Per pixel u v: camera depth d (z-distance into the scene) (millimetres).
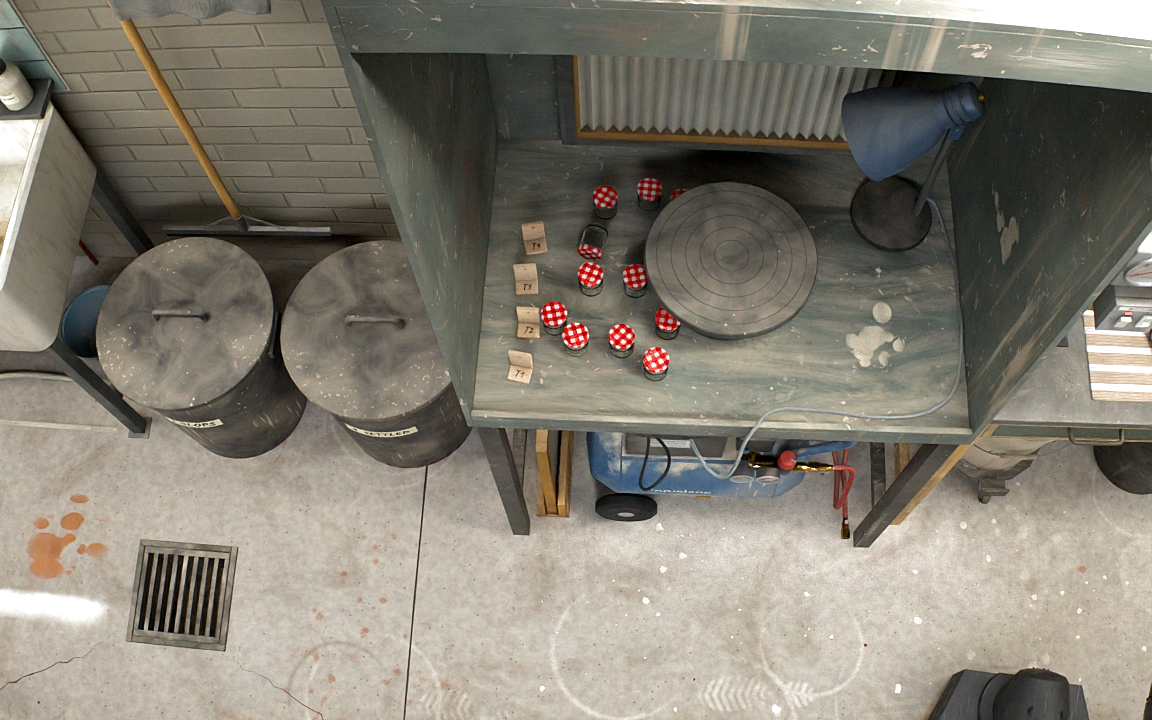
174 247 2649
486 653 2786
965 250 2086
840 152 2180
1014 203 1799
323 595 2848
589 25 1028
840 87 2025
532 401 2064
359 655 2790
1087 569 2811
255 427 2805
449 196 1710
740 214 2050
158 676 2776
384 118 1248
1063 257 1571
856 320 2105
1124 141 1349
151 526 2922
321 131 2580
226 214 2963
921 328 2096
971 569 2825
